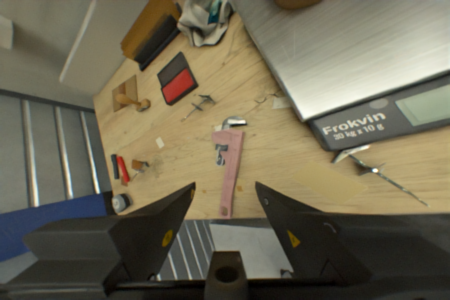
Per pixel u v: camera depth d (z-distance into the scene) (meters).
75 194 0.568
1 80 0.470
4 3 0.307
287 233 0.071
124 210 0.482
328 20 0.144
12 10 0.320
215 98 0.277
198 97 0.300
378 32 0.125
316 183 0.192
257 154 0.235
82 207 0.468
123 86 0.464
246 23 0.191
